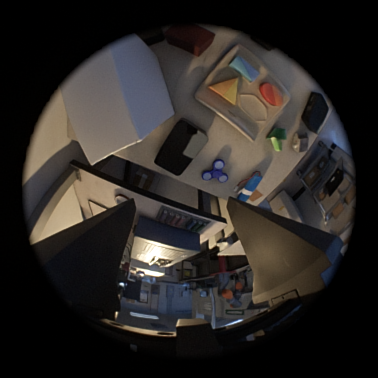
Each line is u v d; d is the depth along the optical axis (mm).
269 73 106
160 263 631
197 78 157
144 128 79
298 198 1499
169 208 420
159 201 403
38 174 122
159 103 119
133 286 2174
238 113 198
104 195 390
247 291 1542
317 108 105
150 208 429
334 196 750
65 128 183
